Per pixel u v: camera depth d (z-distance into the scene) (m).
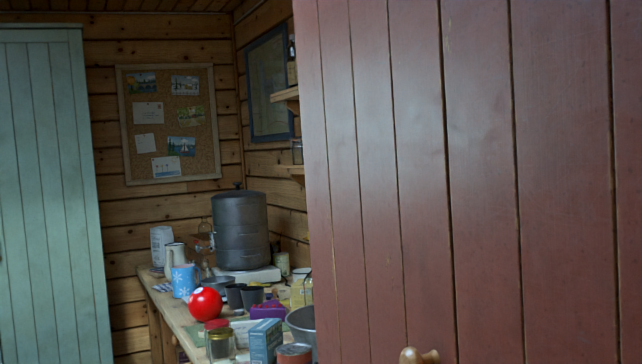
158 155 3.486
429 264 0.748
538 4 0.541
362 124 0.879
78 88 2.790
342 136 0.946
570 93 0.517
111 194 3.417
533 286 0.581
